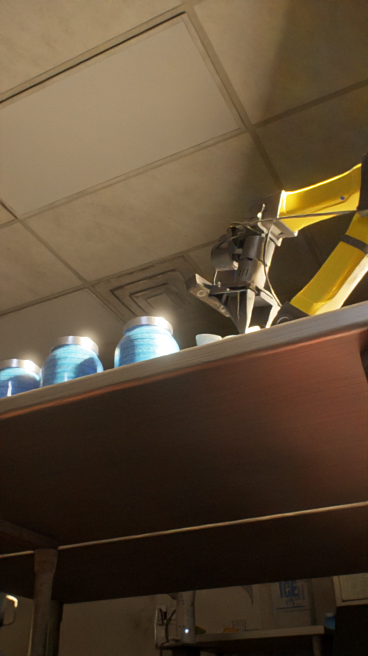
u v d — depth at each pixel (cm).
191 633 309.9
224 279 358.5
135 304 376.6
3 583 208.2
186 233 325.3
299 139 274.3
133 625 417.9
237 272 119.5
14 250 335.6
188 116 261.6
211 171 289.6
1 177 289.3
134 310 380.5
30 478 122.5
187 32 230.2
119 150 276.5
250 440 107.5
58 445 108.6
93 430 103.4
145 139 271.5
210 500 135.0
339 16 227.3
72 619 440.4
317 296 104.9
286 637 316.7
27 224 318.6
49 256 340.1
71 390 94.7
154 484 126.1
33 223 318.1
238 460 115.3
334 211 105.1
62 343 108.9
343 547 171.2
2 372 114.4
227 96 253.2
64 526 151.0
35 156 279.0
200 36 233.1
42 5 223.0
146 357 98.8
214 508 139.8
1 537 149.4
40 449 110.1
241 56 240.4
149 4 223.0
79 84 248.3
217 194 302.0
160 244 332.5
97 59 238.9
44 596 153.6
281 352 82.7
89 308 378.9
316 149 279.1
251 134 271.5
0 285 361.7
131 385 90.6
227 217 315.5
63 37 233.3
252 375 87.9
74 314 384.2
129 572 195.5
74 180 291.3
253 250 119.2
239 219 316.8
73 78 246.0
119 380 91.3
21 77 247.4
